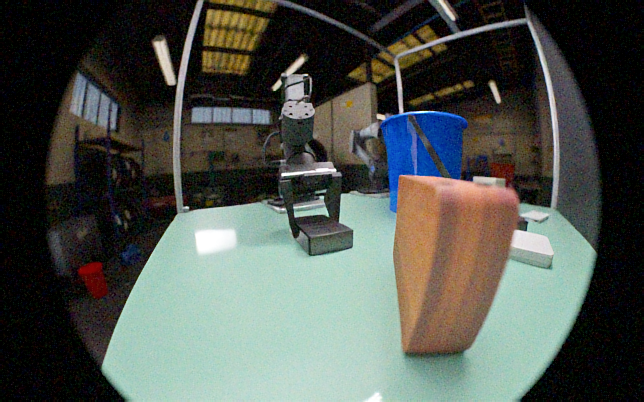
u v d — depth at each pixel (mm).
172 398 50
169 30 1669
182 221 429
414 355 96
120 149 2162
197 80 3298
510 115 3767
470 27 1855
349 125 3074
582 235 173
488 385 53
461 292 79
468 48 2514
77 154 1075
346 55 2940
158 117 3523
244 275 208
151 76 2324
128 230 1920
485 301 75
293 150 360
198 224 409
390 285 187
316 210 573
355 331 127
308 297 174
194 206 4270
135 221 2325
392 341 113
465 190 78
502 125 4071
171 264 210
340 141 3320
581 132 180
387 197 800
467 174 5118
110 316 738
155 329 98
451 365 79
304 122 315
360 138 978
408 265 137
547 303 89
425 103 5574
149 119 3387
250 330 124
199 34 1985
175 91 3404
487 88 3600
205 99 4076
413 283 112
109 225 1951
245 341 112
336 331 128
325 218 361
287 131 332
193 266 215
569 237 192
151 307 121
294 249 291
